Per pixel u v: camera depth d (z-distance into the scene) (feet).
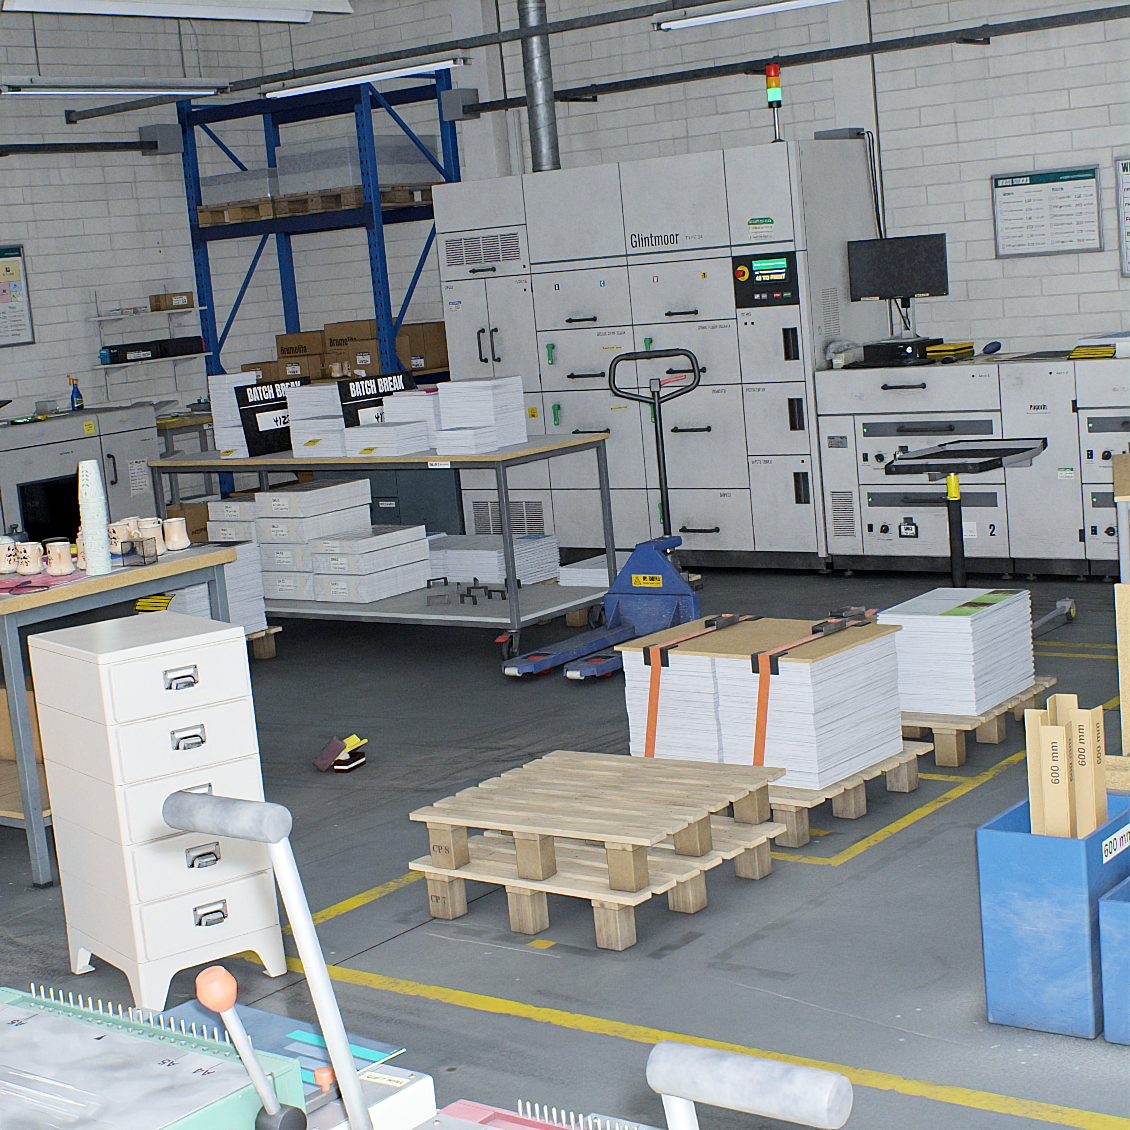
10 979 16.582
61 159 42.866
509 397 28.493
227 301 46.683
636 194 33.439
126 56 44.172
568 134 42.368
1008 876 13.530
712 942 15.975
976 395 30.391
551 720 24.213
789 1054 13.624
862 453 31.748
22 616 18.882
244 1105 5.455
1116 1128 12.022
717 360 33.043
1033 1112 12.356
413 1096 5.991
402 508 37.872
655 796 16.941
